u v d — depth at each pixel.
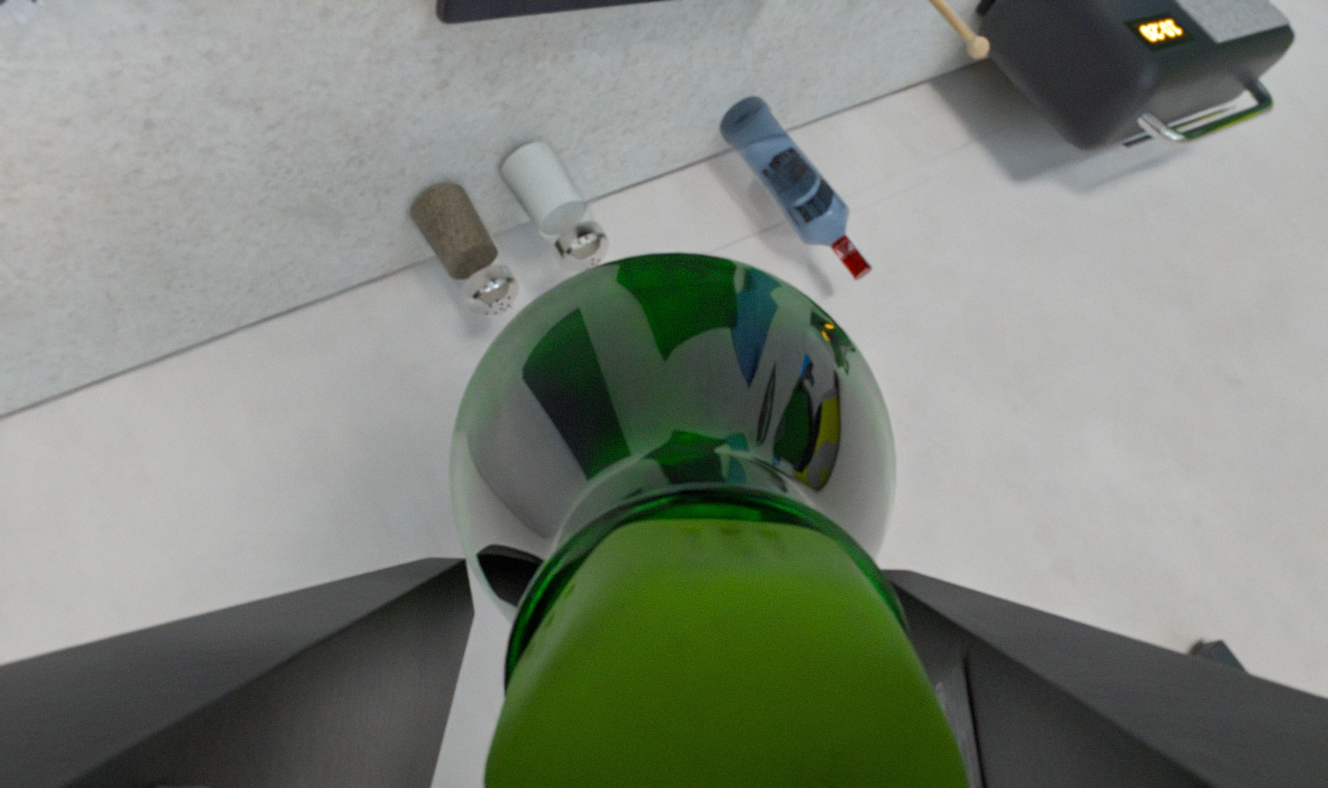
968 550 0.587
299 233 0.499
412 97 0.457
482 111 0.496
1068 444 0.642
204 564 0.490
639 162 0.632
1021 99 0.806
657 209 0.664
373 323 0.576
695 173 0.688
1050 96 0.667
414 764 0.093
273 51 0.387
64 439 0.505
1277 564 0.631
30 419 0.506
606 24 0.490
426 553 0.517
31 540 0.478
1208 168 0.816
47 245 0.409
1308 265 0.783
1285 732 0.050
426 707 0.098
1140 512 0.628
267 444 0.527
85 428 0.510
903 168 0.735
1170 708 0.054
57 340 0.465
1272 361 0.721
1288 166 0.842
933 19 0.686
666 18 0.513
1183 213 0.781
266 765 0.058
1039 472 0.626
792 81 0.651
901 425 0.621
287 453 0.527
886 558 0.573
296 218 0.487
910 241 0.700
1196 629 0.594
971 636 0.076
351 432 0.541
